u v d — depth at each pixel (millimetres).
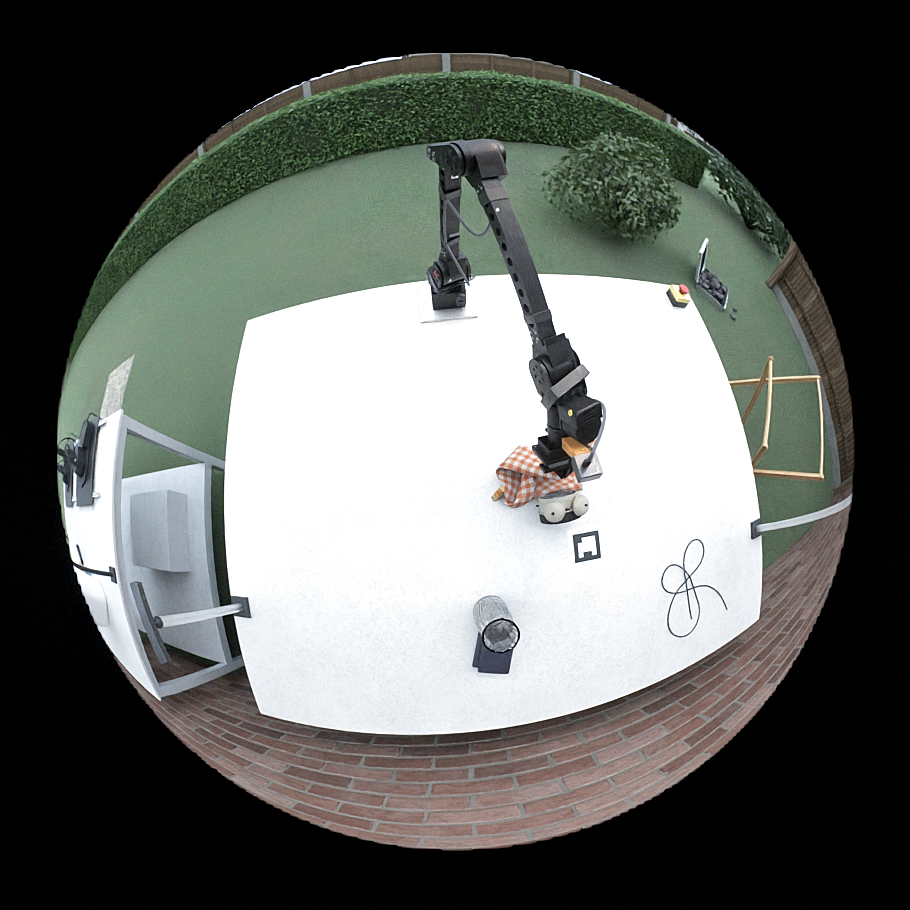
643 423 808
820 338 1327
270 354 883
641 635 660
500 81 1497
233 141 1412
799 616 500
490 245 1900
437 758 662
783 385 1648
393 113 1960
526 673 651
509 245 424
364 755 666
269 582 711
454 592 709
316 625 685
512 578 715
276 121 1474
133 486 1264
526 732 757
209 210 2307
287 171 2335
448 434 806
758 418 1569
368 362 862
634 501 754
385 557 732
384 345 875
